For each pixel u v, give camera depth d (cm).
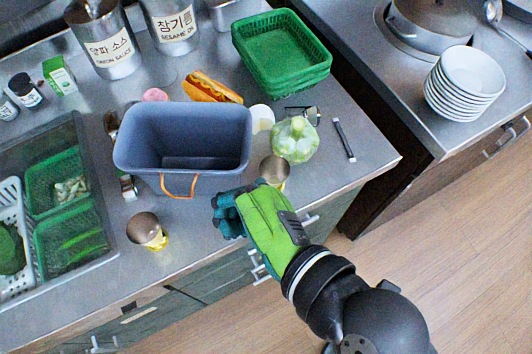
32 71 71.9
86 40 59.8
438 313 123.9
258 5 74.8
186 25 67.8
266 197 30.0
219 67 72.1
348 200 83.3
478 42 76.3
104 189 57.6
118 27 60.9
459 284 129.1
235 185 51.1
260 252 27.3
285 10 68.8
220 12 71.4
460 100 55.3
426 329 20.3
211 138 54.5
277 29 71.9
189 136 54.3
